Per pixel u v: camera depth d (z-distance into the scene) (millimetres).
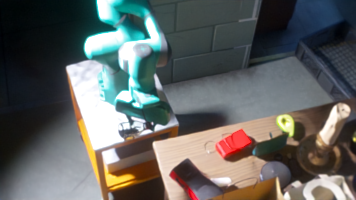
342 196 1815
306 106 3255
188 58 3150
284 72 3395
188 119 3162
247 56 3295
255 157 2167
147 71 1774
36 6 3618
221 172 2122
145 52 1767
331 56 3492
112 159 2627
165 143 2184
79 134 3068
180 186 2035
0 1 3634
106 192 2664
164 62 1881
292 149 2195
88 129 2357
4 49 3393
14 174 2901
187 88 3287
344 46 3549
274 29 3566
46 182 2886
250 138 2216
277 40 3544
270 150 2156
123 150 2658
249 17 3003
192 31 2968
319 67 3434
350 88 3351
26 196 2832
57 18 3562
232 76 3355
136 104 1880
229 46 3164
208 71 3307
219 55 3208
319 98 3294
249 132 2232
